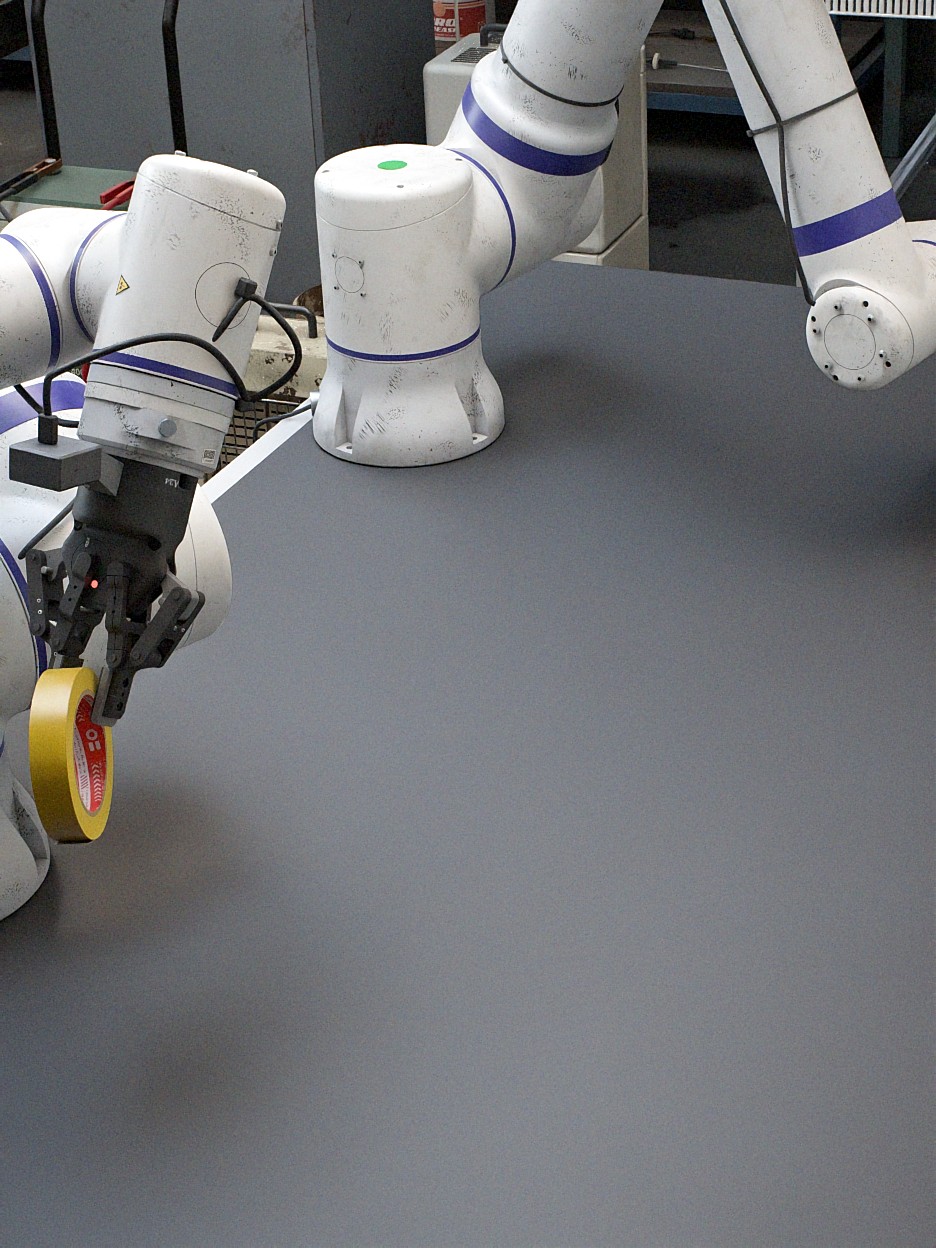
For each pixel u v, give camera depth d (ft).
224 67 14.518
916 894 6.054
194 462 5.351
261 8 14.249
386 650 7.251
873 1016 5.644
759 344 9.156
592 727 6.815
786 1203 5.116
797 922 5.975
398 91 15.314
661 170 18.774
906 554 7.630
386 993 5.804
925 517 7.846
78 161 15.212
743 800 6.458
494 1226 5.096
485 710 6.923
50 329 5.524
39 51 13.284
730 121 19.758
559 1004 5.737
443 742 6.783
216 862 6.319
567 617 7.376
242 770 6.704
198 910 6.136
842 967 5.810
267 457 8.480
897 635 7.188
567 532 7.871
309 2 14.113
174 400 5.298
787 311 9.428
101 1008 5.804
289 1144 5.350
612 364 9.054
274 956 5.953
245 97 14.554
